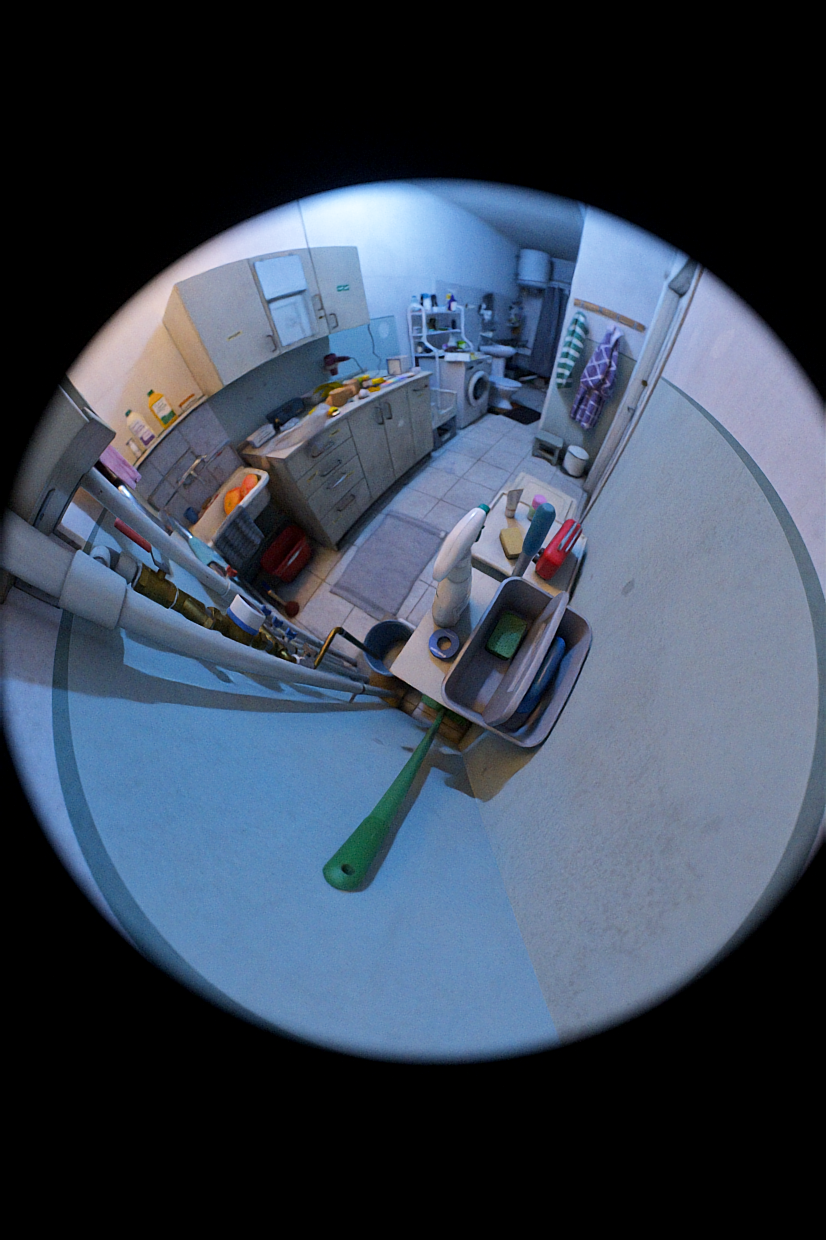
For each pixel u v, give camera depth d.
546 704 0.419
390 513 1.696
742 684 0.063
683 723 0.111
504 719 0.310
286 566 1.390
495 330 1.508
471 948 0.051
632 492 0.458
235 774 0.133
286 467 0.858
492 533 0.785
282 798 0.153
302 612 1.514
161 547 0.217
